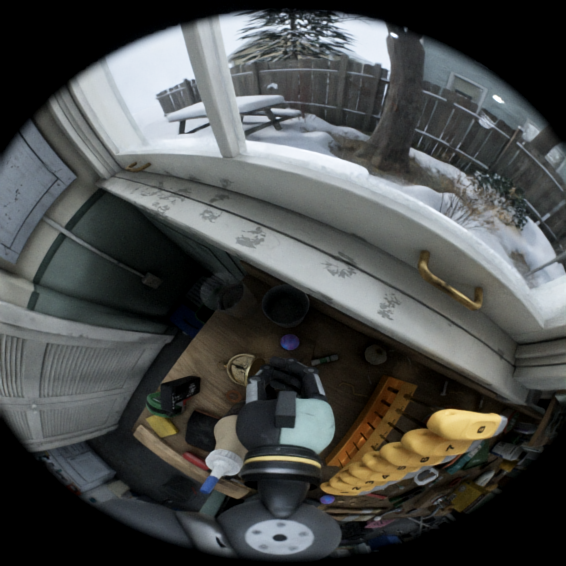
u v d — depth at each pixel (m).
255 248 0.198
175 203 0.236
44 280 0.321
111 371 0.785
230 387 0.338
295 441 0.101
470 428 0.069
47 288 0.341
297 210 0.207
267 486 0.053
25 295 0.220
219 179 0.217
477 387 0.250
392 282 0.178
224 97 0.092
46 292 0.323
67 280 0.429
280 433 0.106
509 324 0.129
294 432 0.108
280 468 0.072
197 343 0.373
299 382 0.211
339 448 0.257
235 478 0.239
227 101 0.098
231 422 0.218
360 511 0.144
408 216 0.130
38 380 0.249
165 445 0.265
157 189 0.258
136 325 0.857
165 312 1.147
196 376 0.346
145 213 0.575
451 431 0.074
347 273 0.184
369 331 0.319
